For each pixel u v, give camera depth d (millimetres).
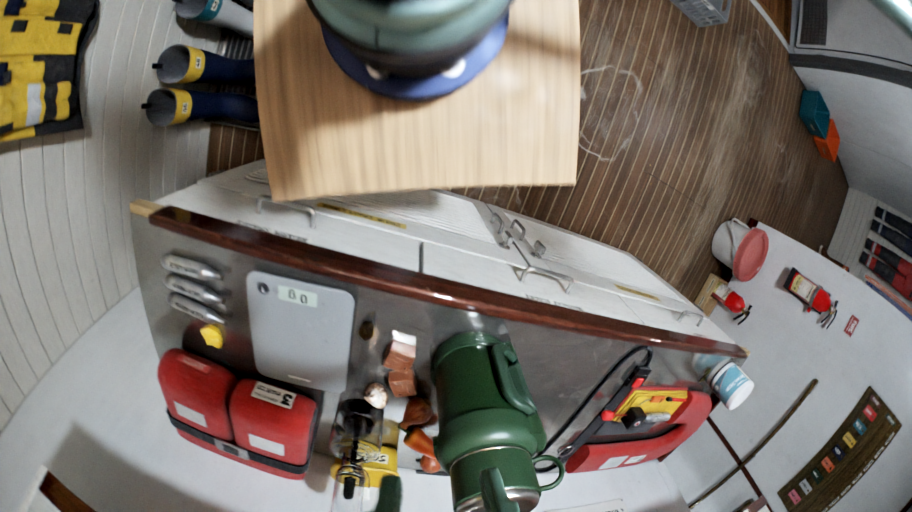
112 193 579
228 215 444
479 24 146
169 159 827
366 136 309
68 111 267
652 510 633
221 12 586
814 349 811
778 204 1382
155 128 696
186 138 889
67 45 202
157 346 460
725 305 1422
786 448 768
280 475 501
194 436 440
